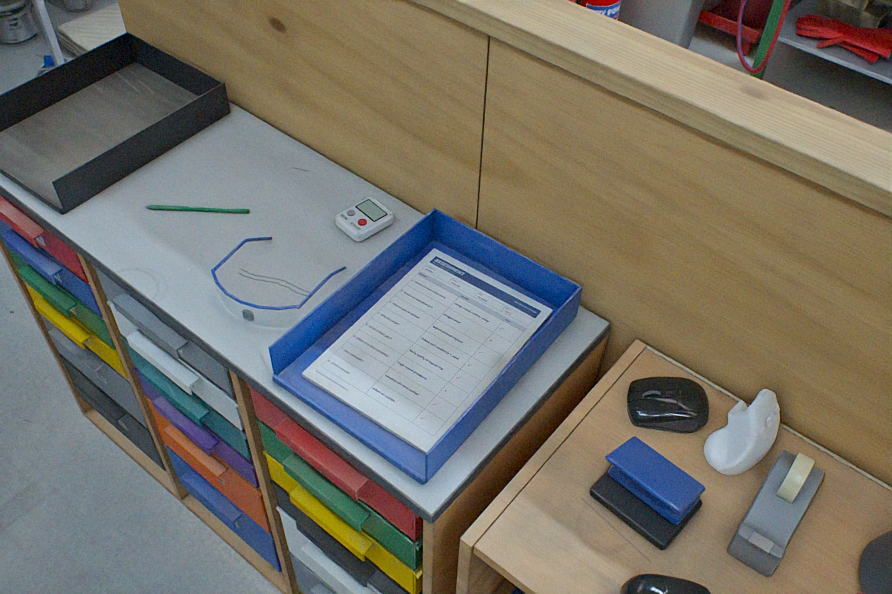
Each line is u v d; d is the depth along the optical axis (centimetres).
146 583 183.4
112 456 203.9
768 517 99.1
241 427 132.1
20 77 306.8
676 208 103.7
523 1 106.4
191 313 121.6
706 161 97.0
